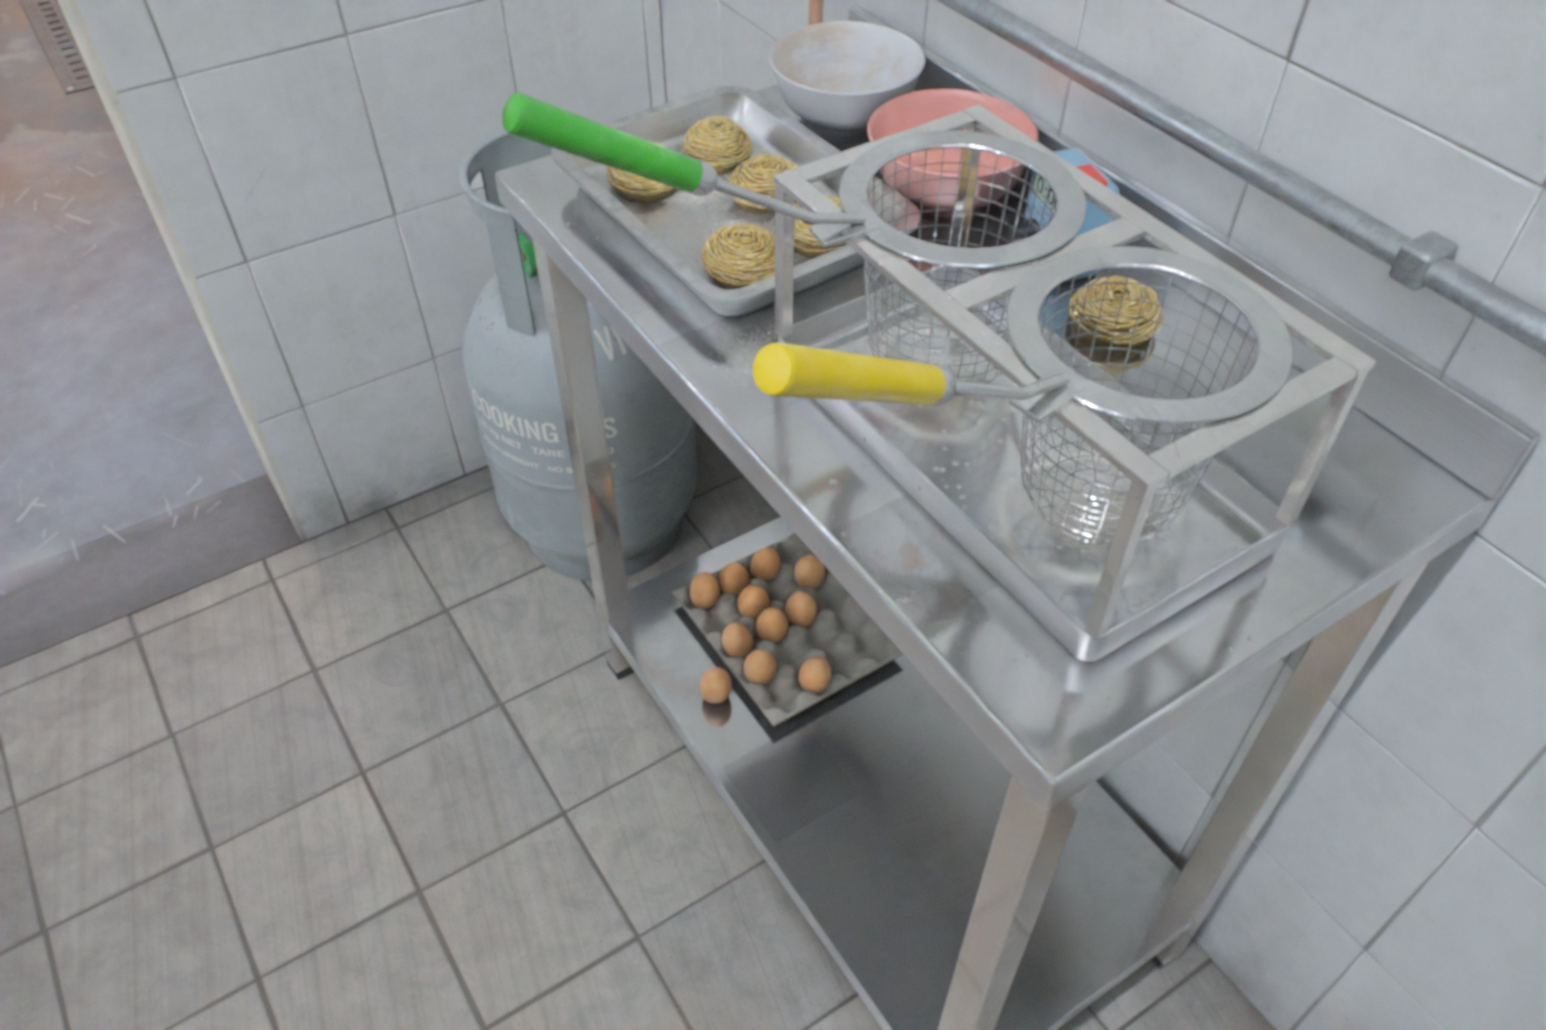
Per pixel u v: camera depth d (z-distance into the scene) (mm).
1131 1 940
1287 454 856
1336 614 778
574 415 1306
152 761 1591
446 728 1629
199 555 1840
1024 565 777
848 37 1191
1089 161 962
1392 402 860
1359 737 1054
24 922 1437
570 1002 1375
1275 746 1059
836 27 1186
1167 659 731
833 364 477
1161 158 979
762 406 889
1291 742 1038
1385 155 810
